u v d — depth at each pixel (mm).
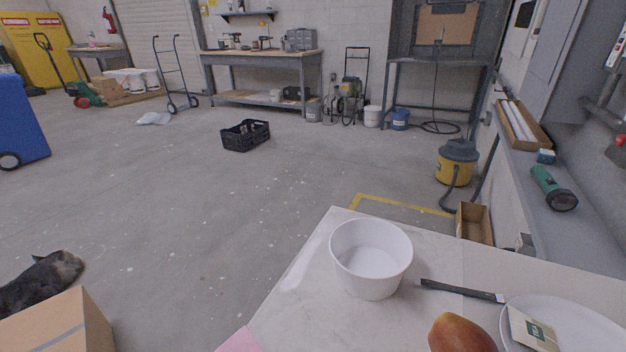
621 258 509
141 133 3551
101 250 1677
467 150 2067
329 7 3707
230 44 4321
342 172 2482
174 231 1817
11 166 2658
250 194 2195
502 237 1350
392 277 315
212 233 1790
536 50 967
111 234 1806
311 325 324
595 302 342
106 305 1340
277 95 4055
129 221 1924
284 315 336
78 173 2594
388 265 392
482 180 1789
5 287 1221
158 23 5108
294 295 361
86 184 2404
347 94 3536
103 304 1346
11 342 904
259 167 2611
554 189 641
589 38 684
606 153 565
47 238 1787
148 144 3205
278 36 4227
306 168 2569
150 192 2260
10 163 2647
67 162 2819
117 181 2438
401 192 2166
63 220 1953
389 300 351
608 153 558
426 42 3135
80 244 1729
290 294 362
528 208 632
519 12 2020
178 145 3154
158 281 1460
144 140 3324
